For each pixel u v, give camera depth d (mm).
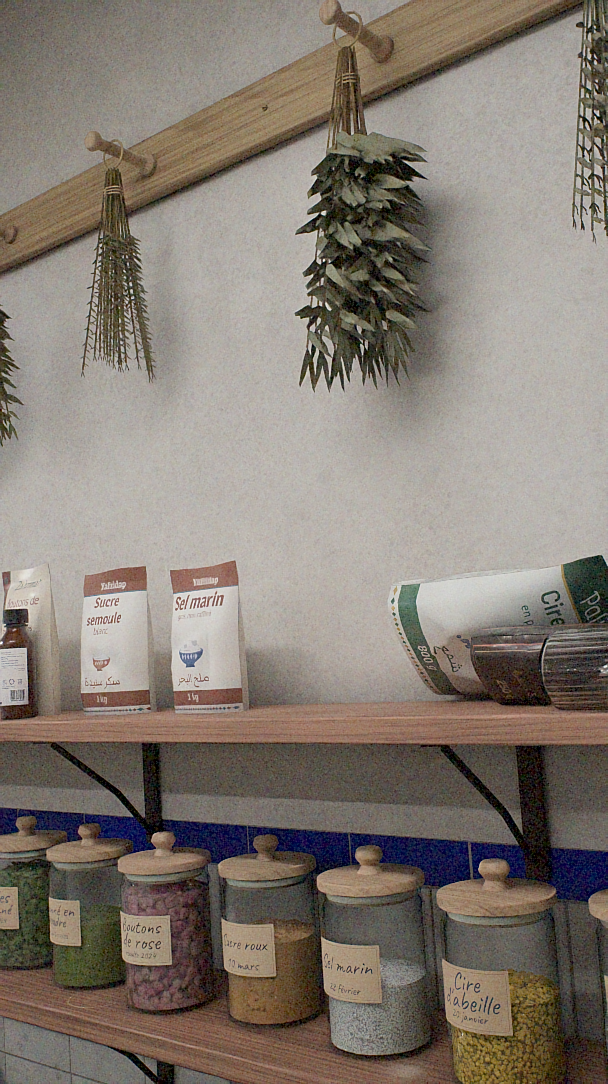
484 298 1059
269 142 1236
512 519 1029
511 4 1031
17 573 1377
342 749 1150
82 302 1465
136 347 1292
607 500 968
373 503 1136
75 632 1446
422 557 1094
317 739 918
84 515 1444
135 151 1378
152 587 1352
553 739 778
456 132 1088
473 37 1058
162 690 1332
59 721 1145
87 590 1272
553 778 992
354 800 1137
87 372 1452
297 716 947
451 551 1072
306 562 1192
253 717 974
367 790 1126
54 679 1306
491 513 1044
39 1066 1458
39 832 1364
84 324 1461
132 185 1379
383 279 1062
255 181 1266
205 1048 990
